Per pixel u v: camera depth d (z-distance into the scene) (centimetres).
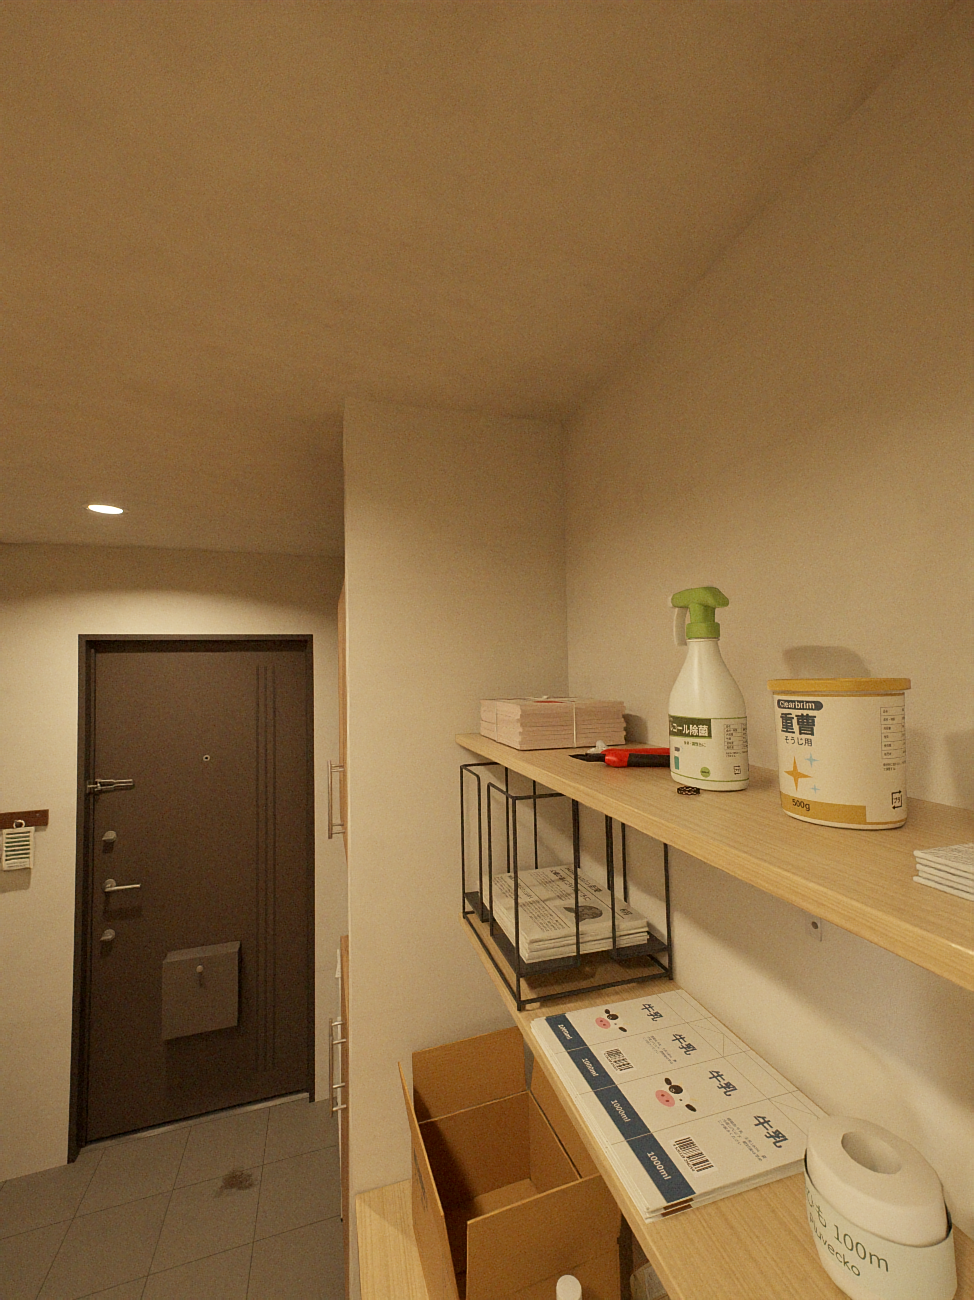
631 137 60.4
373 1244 98.5
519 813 120.3
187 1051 243.9
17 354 97.9
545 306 86.9
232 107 56.6
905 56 53.8
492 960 93.0
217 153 61.4
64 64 52.9
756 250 71.2
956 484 49.3
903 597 53.7
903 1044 54.5
